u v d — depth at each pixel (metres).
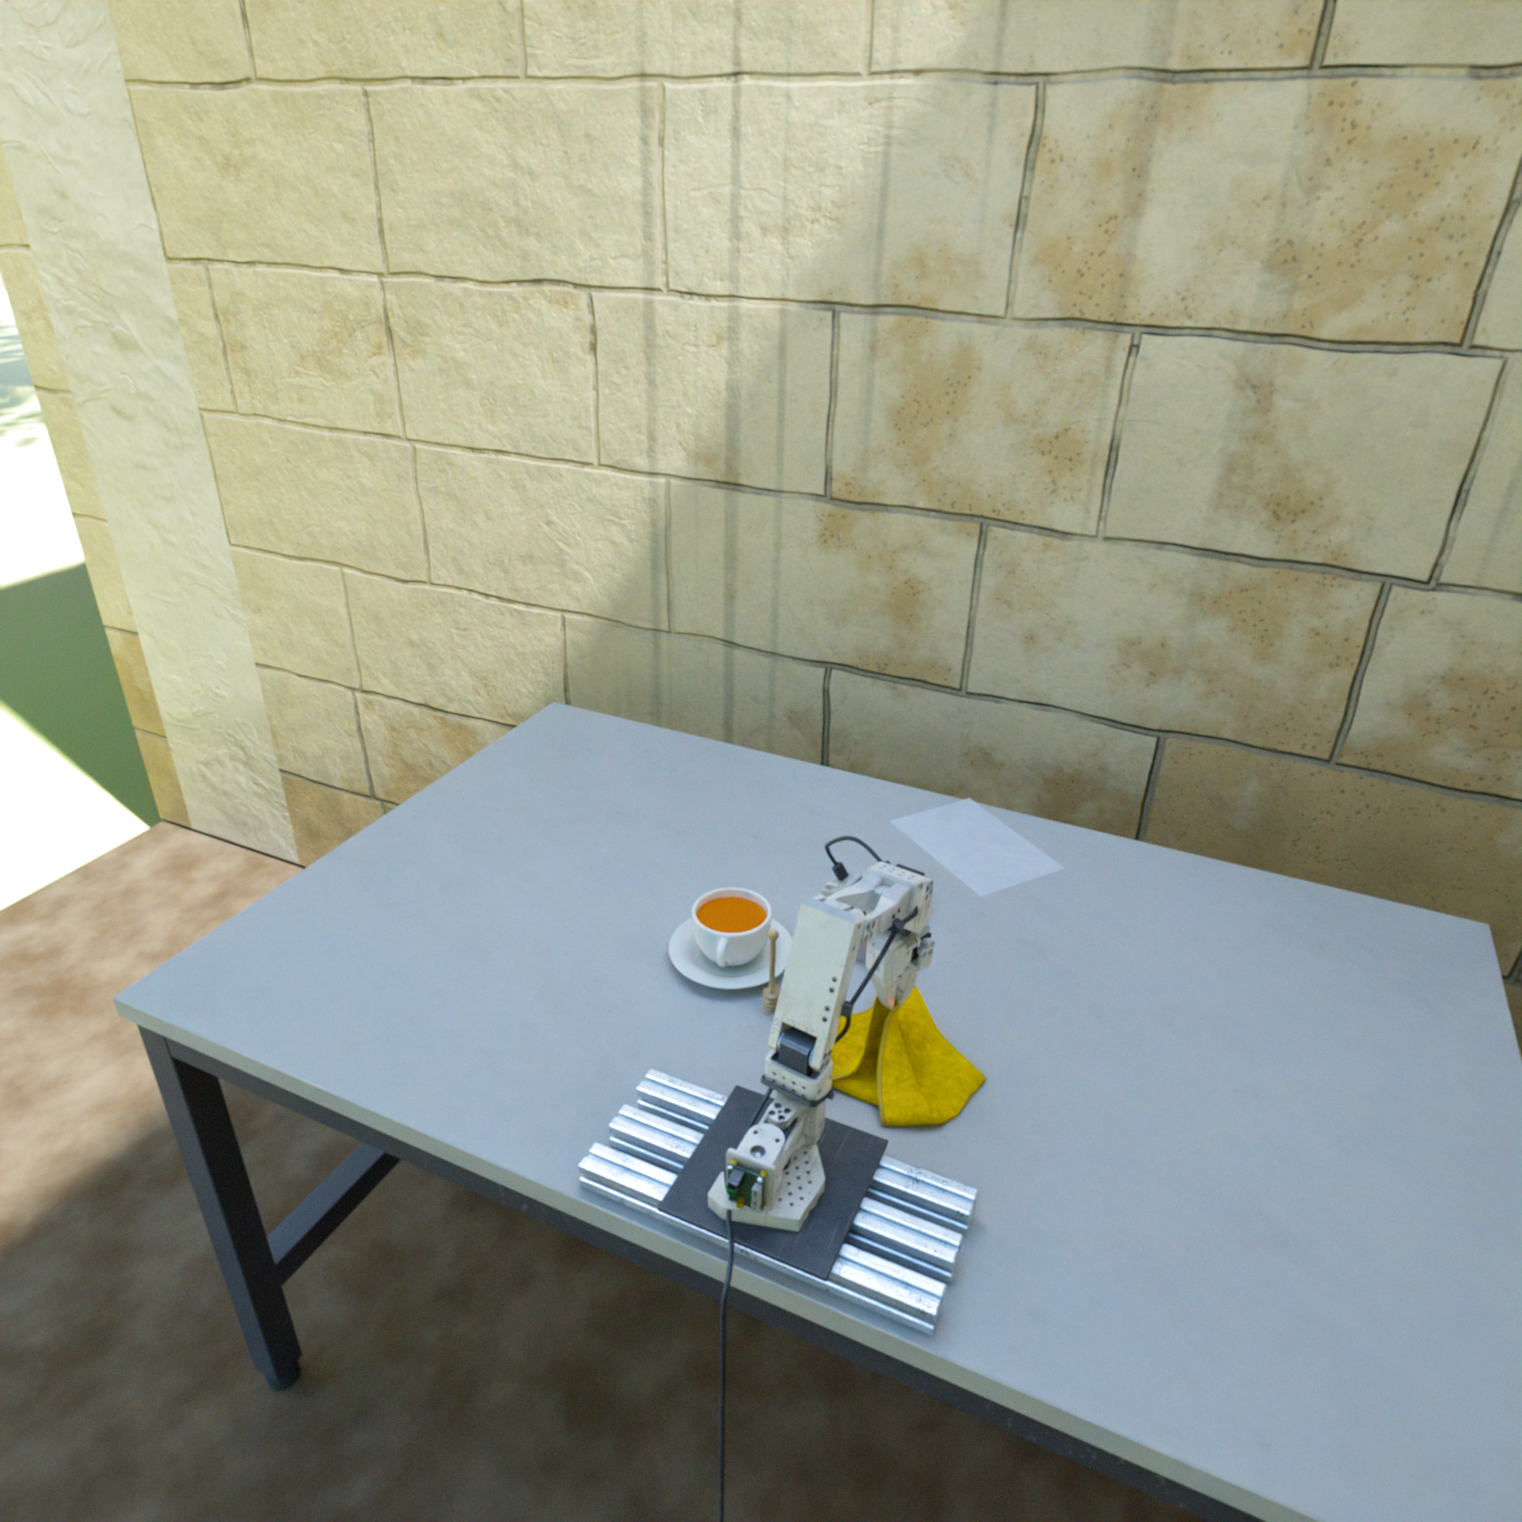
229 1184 1.346
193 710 2.595
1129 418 1.436
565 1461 1.468
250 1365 1.576
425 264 1.788
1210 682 1.543
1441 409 1.287
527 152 1.628
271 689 2.437
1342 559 1.402
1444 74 1.156
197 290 2.018
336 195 1.802
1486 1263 0.936
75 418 2.317
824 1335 0.921
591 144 1.582
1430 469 1.318
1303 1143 1.049
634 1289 1.697
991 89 1.339
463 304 1.790
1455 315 1.242
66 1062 2.096
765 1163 0.870
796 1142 0.934
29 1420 1.500
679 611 1.876
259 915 1.330
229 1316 1.642
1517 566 1.324
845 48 1.387
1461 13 1.130
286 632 2.331
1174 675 1.561
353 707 2.346
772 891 1.400
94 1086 2.044
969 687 1.706
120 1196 1.828
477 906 1.357
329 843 2.598
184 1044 1.169
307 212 1.841
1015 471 1.529
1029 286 1.418
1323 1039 1.179
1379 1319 0.887
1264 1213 0.976
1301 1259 0.935
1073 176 1.342
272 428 2.090
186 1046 1.191
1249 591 1.468
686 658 1.913
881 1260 0.891
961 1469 1.471
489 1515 1.407
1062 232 1.374
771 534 1.736
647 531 1.832
